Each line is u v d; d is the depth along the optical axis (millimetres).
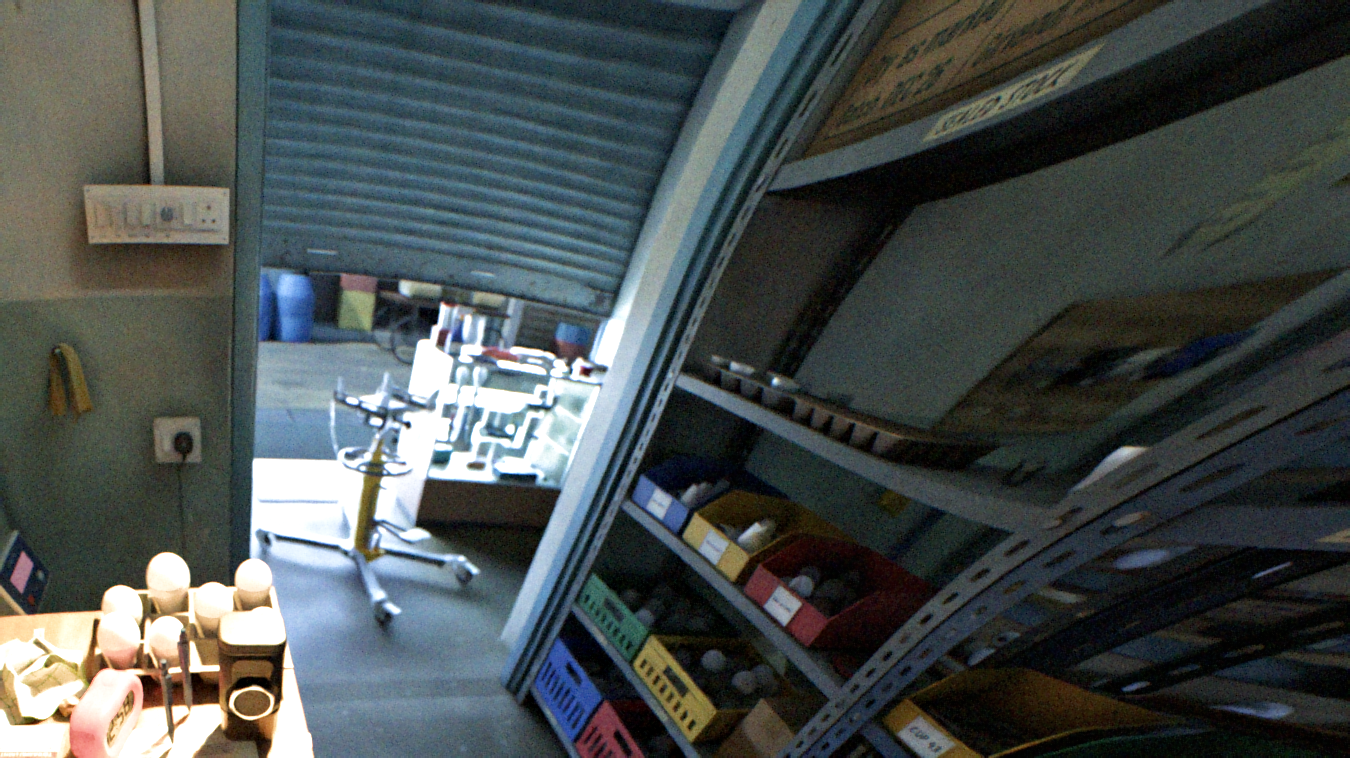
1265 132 984
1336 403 474
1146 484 524
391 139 2190
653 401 1204
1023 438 1366
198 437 1152
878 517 1528
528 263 2671
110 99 708
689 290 1007
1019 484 672
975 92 653
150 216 816
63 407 1033
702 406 1214
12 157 743
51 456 1170
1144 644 1553
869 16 725
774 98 810
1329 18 653
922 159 790
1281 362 1345
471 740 1849
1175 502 513
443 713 1931
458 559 2518
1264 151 1004
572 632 1812
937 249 983
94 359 1029
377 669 2073
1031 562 580
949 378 1194
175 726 706
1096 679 1546
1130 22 569
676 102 2149
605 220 2496
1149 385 1297
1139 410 1367
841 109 757
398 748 1801
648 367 1167
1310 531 477
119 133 742
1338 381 474
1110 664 1526
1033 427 1326
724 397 991
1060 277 1071
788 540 979
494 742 1849
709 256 948
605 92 2101
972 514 625
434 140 2198
